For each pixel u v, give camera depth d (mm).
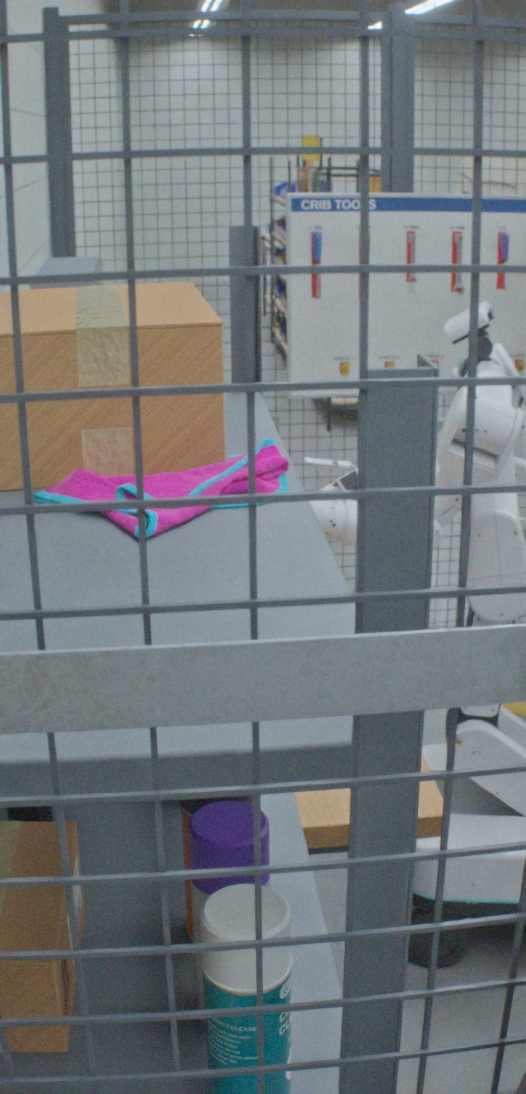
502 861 2546
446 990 613
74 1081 610
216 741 630
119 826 1200
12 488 1068
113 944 1015
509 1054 2402
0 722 497
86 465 1071
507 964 2699
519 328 3886
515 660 513
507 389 2264
